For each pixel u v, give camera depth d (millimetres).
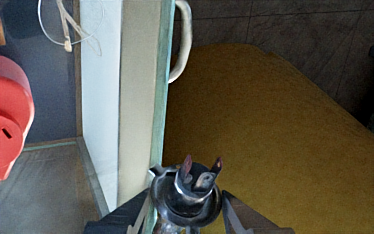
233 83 1373
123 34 404
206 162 1160
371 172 1077
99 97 689
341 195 1002
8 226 1666
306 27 1695
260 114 1246
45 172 1606
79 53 791
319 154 1112
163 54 429
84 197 1519
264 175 1075
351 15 1743
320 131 1196
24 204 1642
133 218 242
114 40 566
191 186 263
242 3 1548
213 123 1248
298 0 1622
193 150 1205
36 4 722
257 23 1609
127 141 464
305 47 1741
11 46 741
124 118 449
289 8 1626
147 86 440
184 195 263
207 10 1514
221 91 1346
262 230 221
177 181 265
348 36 1791
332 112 1323
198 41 1560
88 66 740
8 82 339
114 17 553
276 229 223
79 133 872
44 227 1728
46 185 1635
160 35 418
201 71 1441
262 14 1598
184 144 1233
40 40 753
